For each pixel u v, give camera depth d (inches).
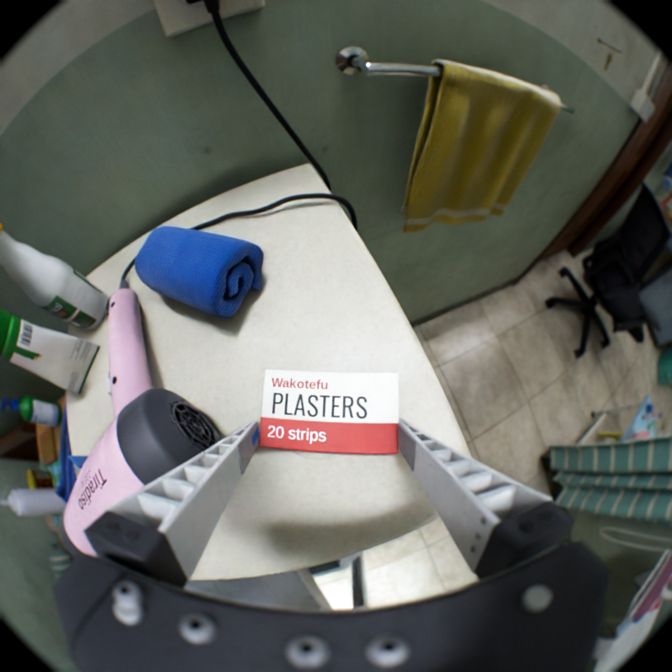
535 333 47.01
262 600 11.06
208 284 5.73
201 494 2.71
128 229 9.69
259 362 7.33
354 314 7.68
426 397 6.75
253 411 6.86
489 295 50.61
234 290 6.61
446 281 33.81
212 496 3.01
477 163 10.63
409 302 35.78
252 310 7.91
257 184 10.17
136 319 7.06
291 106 8.00
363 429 5.75
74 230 7.49
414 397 6.77
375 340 7.38
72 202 6.30
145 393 4.64
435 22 4.39
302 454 6.41
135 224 9.71
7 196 3.05
